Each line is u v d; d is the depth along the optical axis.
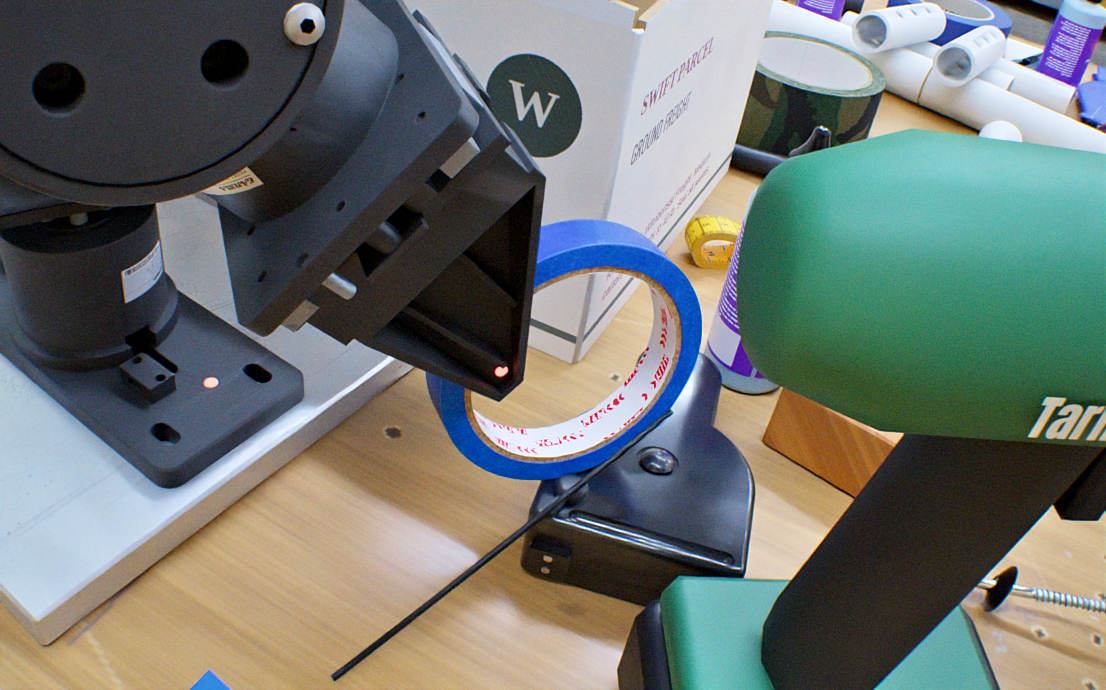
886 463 0.226
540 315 0.442
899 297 0.152
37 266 0.336
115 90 0.120
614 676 0.322
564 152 0.390
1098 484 0.208
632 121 0.379
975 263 0.150
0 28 0.109
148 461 0.334
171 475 0.334
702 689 0.253
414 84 0.216
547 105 0.382
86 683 0.290
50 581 0.299
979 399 0.160
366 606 0.331
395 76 0.223
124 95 0.121
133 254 0.354
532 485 0.387
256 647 0.312
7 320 0.381
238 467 0.351
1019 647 0.349
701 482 0.359
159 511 0.329
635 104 0.374
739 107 0.577
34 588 0.296
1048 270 0.151
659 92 0.399
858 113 0.621
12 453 0.339
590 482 0.350
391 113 0.216
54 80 0.125
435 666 0.316
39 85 0.123
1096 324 0.153
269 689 0.300
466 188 0.229
